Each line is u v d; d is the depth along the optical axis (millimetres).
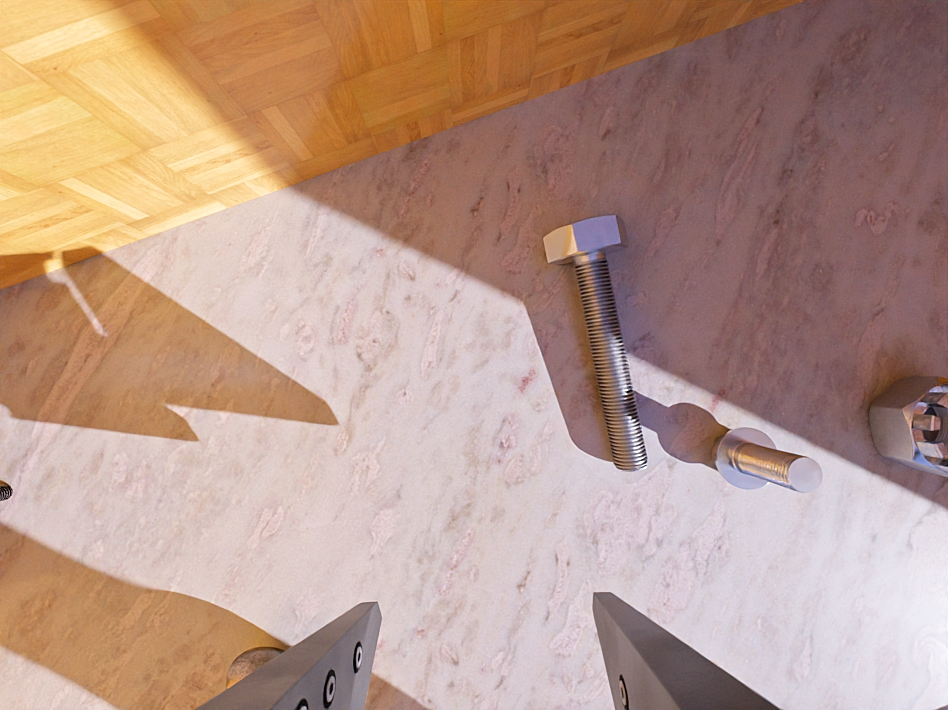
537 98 262
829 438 248
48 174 186
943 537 244
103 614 241
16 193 189
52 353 251
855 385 250
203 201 242
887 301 253
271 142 216
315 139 226
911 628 241
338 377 250
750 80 263
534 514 245
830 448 248
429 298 253
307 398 249
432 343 251
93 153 184
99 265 254
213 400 249
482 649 240
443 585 242
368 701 238
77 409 249
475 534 244
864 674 239
